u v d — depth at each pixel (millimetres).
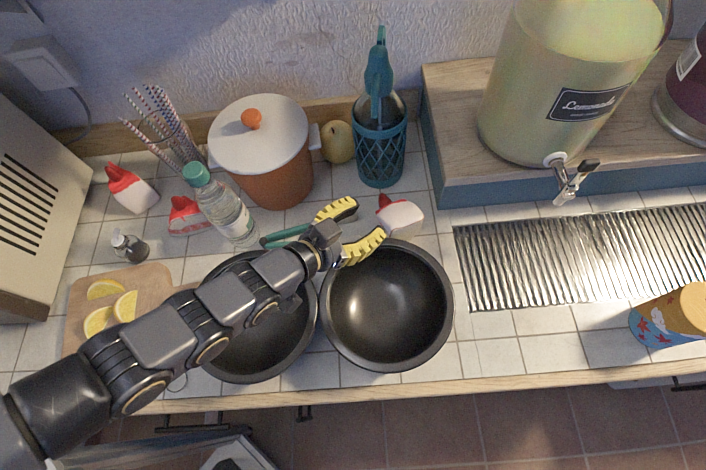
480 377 548
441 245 649
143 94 699
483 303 625
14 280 579
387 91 526
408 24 601
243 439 1219
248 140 582
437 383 549
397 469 1258
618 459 1205
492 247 669
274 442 1330
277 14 573
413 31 613
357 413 1348
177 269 676
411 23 600
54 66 588
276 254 346
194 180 499
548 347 557
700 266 589
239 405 560
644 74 609
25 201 612
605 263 608
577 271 634
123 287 648
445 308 514
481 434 1281
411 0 565
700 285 463
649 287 610
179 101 720
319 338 596
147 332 256
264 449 1323
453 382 547
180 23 577
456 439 1281
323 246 357
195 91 700
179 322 269
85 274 689
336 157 709
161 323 263
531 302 591
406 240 614
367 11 577
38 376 214
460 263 661
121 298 618
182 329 266
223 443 1121
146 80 670
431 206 686
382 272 605
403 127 583
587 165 425
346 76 689
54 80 611
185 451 903
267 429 1352
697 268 616
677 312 460
